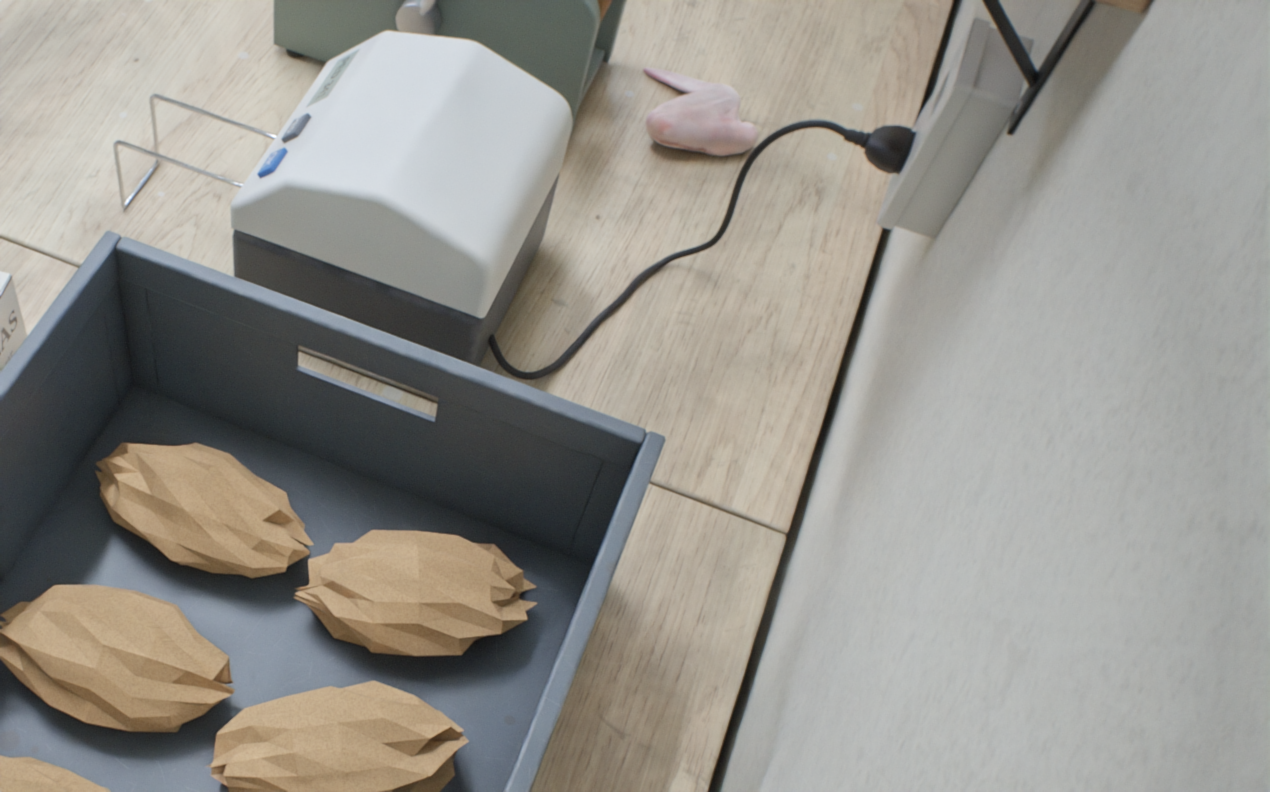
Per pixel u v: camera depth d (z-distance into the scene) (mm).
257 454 902
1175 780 284
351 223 854
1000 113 775
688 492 916
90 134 1081
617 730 819
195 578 849
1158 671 311
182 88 1114
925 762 454
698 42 1170
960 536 524
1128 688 323
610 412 950
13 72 1117
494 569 810
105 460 848
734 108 1098
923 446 653
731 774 814
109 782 775
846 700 600
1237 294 353
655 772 806
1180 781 281
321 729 740
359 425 850
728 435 943
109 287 817
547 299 1004
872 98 1139
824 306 1011
